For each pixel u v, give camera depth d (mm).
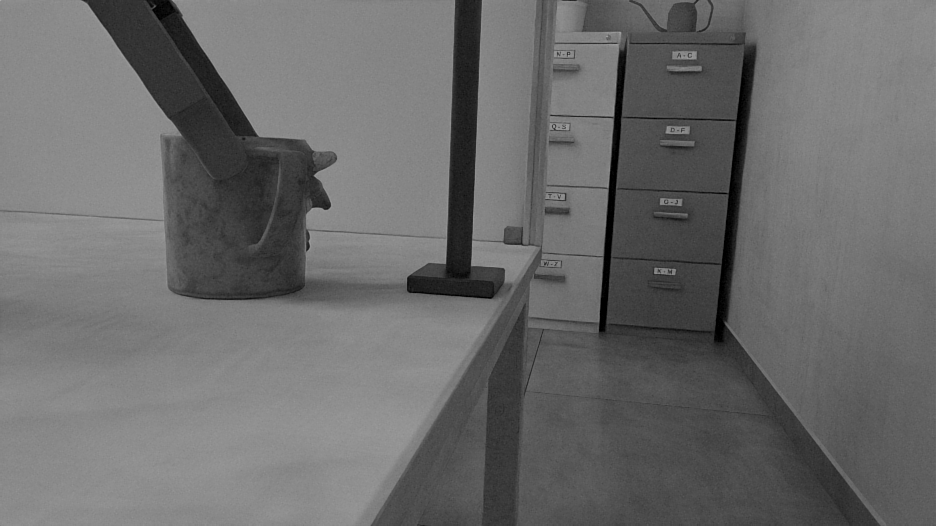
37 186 863
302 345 350
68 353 324
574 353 2914
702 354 2979
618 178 3115
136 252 608
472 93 479
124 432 241
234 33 790
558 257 3216
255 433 243
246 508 194
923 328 1363
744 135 3098
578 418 2205
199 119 407
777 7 2689
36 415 253
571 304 3238
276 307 427
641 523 1598
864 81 1753
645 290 3170
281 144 441
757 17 3024
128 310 407
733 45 2953
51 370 301
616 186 3142
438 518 1581
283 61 784
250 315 405
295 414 261
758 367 2548
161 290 462
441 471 334
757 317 2638
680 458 1947
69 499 196
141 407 263
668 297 3156
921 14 1475
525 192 739
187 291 444
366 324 395
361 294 473
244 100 800
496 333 423
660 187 3090
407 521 272
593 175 3132
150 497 198
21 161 862
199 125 408
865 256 1663
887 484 1476
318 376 304
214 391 282
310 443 237
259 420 254
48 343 339
